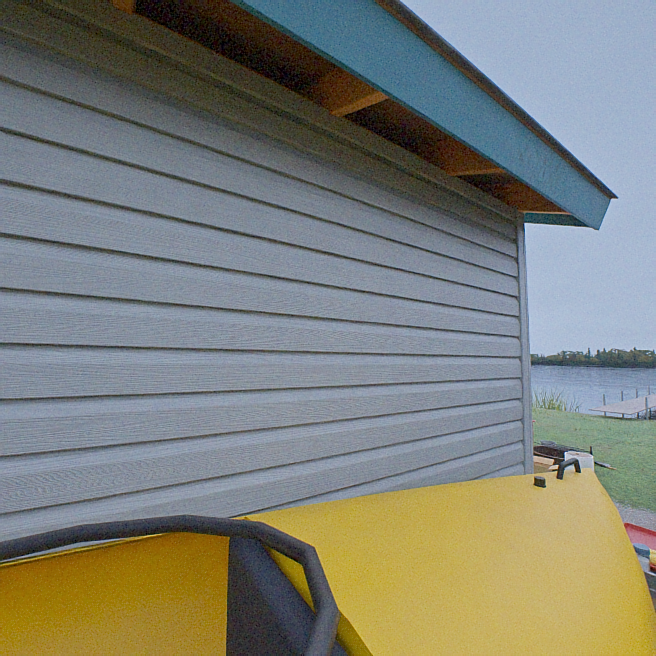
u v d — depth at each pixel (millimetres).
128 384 669
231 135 829
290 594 388
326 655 274
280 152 907
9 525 556
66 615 537
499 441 1432
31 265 594
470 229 1411
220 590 658
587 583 456
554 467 4749
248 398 817
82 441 620
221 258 795
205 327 764
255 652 407
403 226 1170
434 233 1277
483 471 1350
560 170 1254
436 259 1269
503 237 1586
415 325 1170
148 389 689
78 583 557
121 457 657
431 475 1169
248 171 852
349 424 989
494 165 1155
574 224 1664
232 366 794
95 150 661
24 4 606
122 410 662
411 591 383
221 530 484
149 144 720
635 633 403
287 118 930
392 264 1125
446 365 1256
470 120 942
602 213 1549
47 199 619
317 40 665
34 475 577
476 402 1351
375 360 1061
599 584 465
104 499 642
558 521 605
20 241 596
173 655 561
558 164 1234
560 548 521
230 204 817
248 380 814
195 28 956
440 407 1220
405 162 1200
